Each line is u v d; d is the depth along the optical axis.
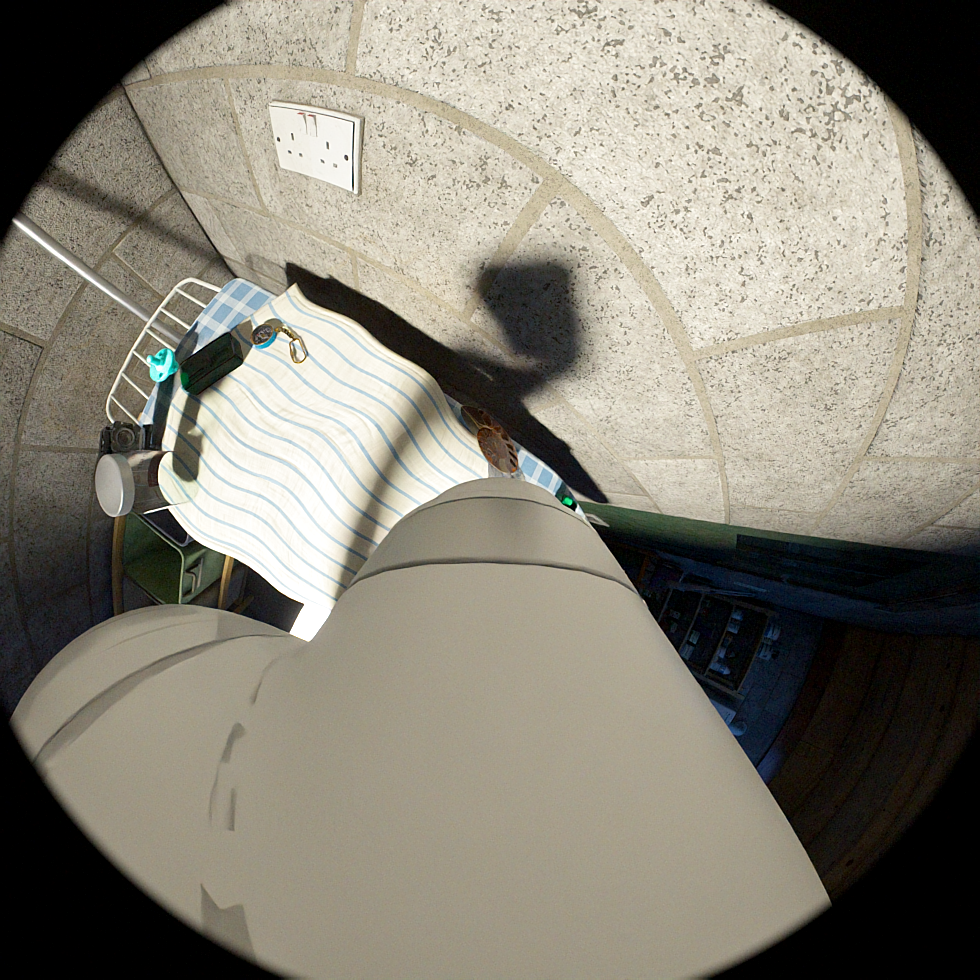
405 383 0.273
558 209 0.099
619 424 0.346
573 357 0.263
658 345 0.177
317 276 0.241
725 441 0.223
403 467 0.279
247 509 0.177
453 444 0.310
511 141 0.052
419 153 0.064
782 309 0.060
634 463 0.434
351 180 0.079
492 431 0.313
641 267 0.116
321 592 0.222
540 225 0.118
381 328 0.365
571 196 0.085
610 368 0.247
